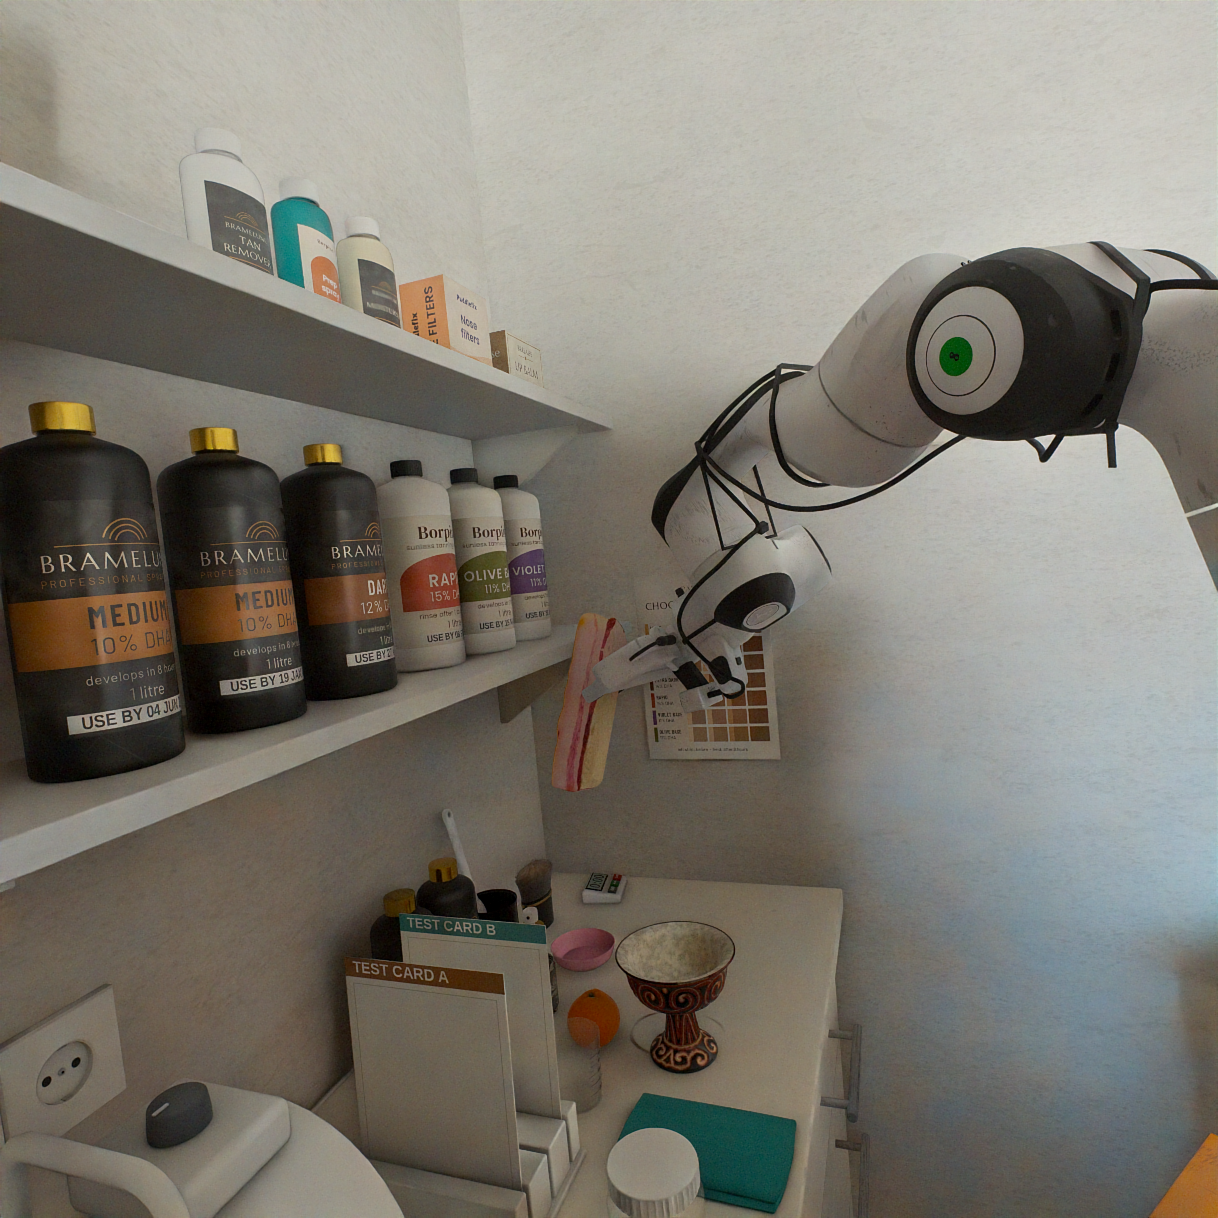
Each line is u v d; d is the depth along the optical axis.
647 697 1.231
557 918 1.132
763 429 0.670
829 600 1.125
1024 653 1.046
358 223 0.768
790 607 0.812
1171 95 0.933
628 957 0.804
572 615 1.265
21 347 0.564
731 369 1.140
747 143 1.102
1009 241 1.005
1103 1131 1.070
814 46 1.061
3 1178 0.363
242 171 0.610
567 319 1.218
